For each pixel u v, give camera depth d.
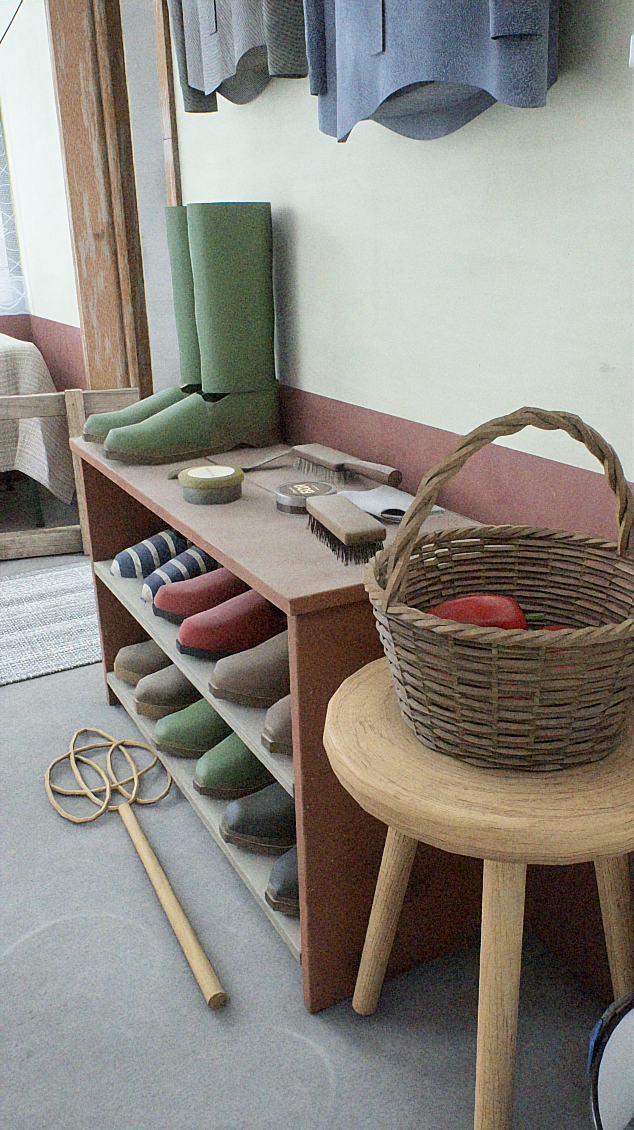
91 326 2.538
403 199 1.093
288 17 1.108
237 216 1.315
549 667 0.664
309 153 1.273
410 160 1.067
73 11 2.297
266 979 1.070
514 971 0.702
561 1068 0.945
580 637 0.606
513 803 0.642
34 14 2.448
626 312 0.819
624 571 0.771
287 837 1.168
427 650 0.652
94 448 1.484
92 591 2.271
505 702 0.642
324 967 1.006
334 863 0.968
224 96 1.419
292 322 1.414
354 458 1.216
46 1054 0.978
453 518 1.063
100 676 1.834
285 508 1.089
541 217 0.893
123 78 2.396
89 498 1.579
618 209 0.806
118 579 1.530
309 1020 1.012
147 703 1.499
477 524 1.030
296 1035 0.993
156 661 1.614
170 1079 0.945
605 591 0.789
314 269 1.320
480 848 0.631
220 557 0.981
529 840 0.619
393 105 0.944
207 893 1.214
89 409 2.486
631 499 0.748
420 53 0.838
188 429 1.372
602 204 0.822
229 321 1.362
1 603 2.211
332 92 1.033
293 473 1.289
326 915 0.985
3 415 2.429
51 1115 0.910
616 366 0.841
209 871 1.256
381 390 1.216
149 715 1.503
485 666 0.631
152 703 1.498
